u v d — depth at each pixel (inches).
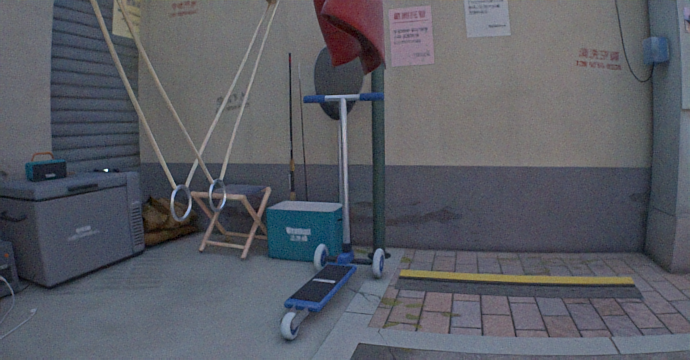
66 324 42.37
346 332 45.16
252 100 85.12
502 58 70.73
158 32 90.85
